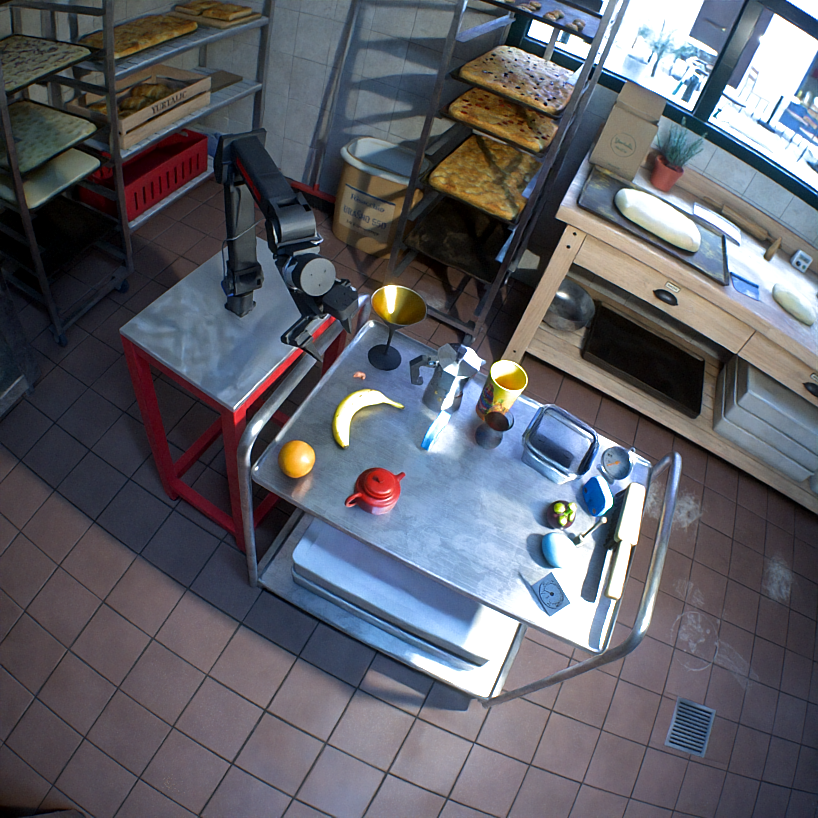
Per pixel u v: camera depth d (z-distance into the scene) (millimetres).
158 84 2383
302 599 1524
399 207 2537
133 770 1251
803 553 2207
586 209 1767
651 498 2235
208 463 1936
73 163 1732
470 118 1767
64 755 1212
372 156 2667
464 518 1070
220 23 2139
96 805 1147
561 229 2600
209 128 2987
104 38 1403
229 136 924
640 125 1838
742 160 1942
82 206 2037
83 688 1360
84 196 2352
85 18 1821
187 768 1301
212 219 2745
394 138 2644
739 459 2207
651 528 2142
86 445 1857
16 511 1634
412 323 1148
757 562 2130
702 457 2439
